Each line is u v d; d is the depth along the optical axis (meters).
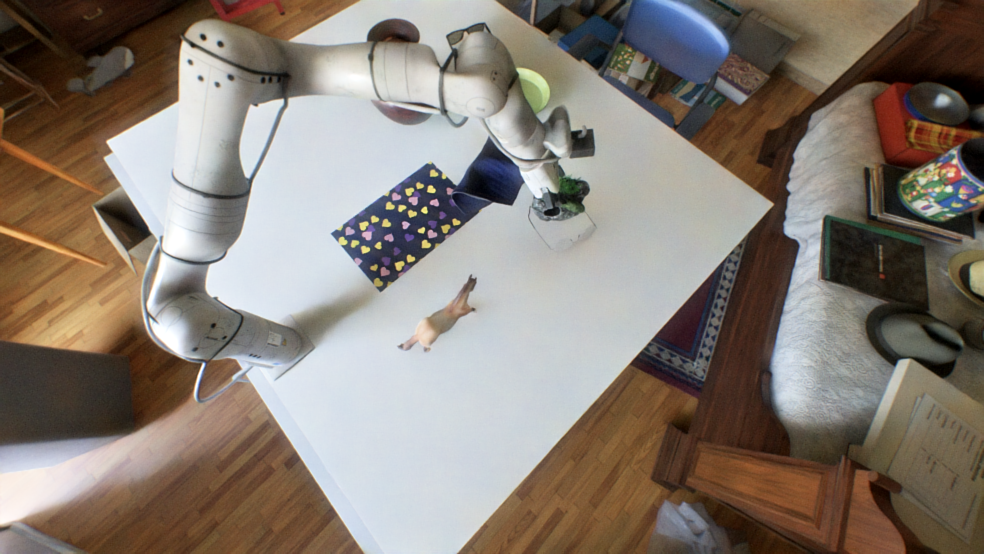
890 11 1.910
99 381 1.561
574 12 2.363
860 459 1.046
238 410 1.674
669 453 1.563
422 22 1.301
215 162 0.479
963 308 1.273
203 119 0.453
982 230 1.383
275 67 0.477
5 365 1.269
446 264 0.970
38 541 1.471
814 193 1.563
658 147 1.110
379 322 0.913
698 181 1.066
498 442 0.817
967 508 0.980
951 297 1.287
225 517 1.525
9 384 1.259
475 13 1.319
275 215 1.020
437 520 0.763
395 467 0.798
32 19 2.412
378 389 0.856
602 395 1.704
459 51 0.475
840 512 0.805
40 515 1.524
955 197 1.222
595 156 1.097
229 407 1.678
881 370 1.196
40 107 2.306
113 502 1.542
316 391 0.854
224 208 0.515
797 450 1.112
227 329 0.630
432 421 0.832
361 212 1.023
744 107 2.331
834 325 1.248
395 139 1.116
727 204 1.039
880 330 1.223
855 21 2.026
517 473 0.795
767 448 1.124
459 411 0.840
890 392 1.114
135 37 2.532
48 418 1.331
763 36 2.282
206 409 1.675
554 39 2.438
